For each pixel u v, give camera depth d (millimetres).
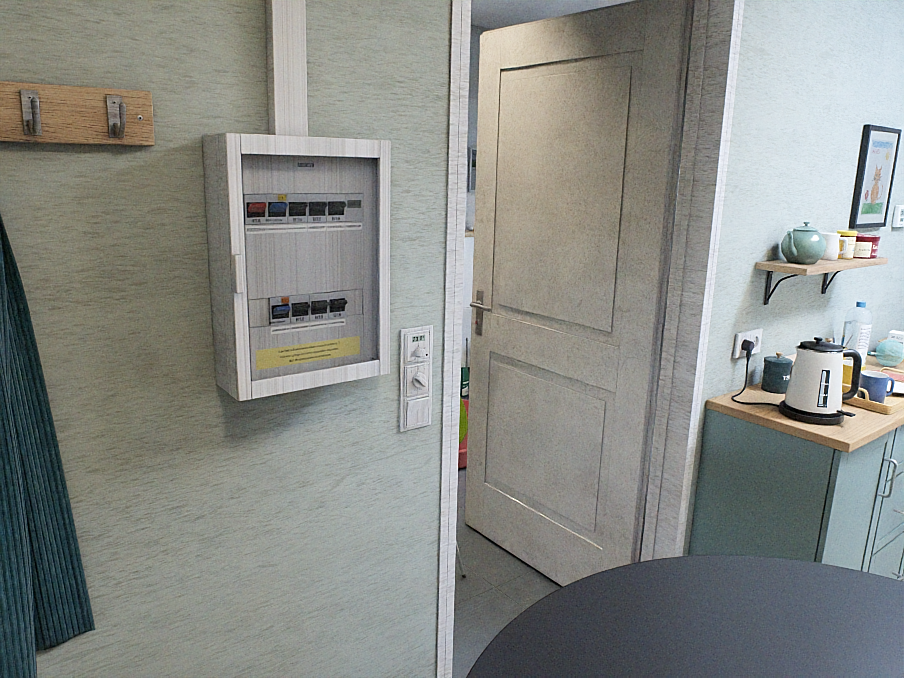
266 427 1282
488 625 2482
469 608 2578
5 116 923
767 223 2220
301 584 1400
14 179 962
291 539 1364
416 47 1311
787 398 2068
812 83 2221
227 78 1111
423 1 1299
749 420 2091
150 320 1116
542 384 2664
